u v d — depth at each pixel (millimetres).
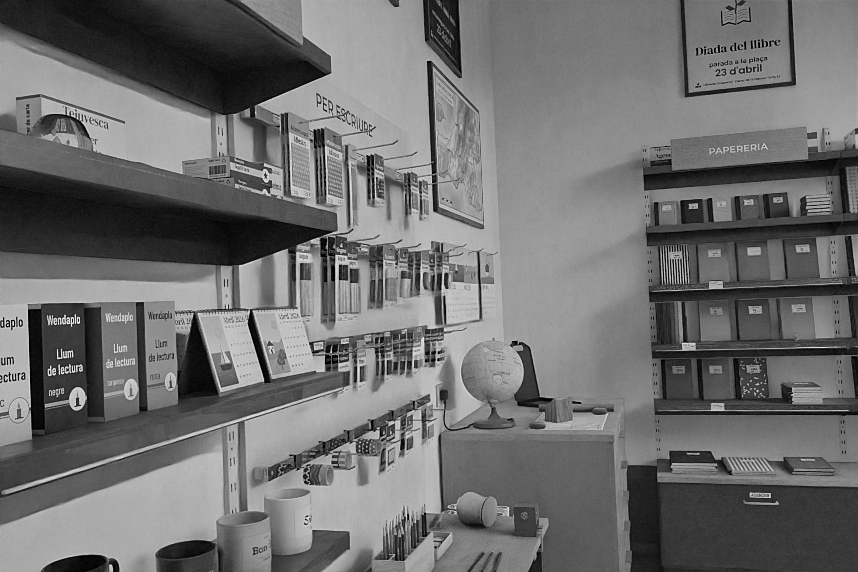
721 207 3889
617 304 4077
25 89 1034
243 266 1532
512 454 2800
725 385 3860
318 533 1405
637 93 4056
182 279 1360
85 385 856
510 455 2802
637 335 4047
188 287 1377
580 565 2727
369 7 2373
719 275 3845
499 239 4262
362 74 2287
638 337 4045
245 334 1215
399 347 2181
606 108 4101
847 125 3769
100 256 1139
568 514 2741
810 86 3818
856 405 3526
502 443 2811
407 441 2218
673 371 3956
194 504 1364
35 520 1017
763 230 3861
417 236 2755
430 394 2822
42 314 798
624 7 4078
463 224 3449
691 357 3955
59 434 798
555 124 4178
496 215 4210
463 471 2852
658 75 4026
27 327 774
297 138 1602
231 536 1144
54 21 1071
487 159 4041
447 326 3099
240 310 1222
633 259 4055
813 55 3815
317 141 1722
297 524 1293
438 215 3044
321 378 1322
